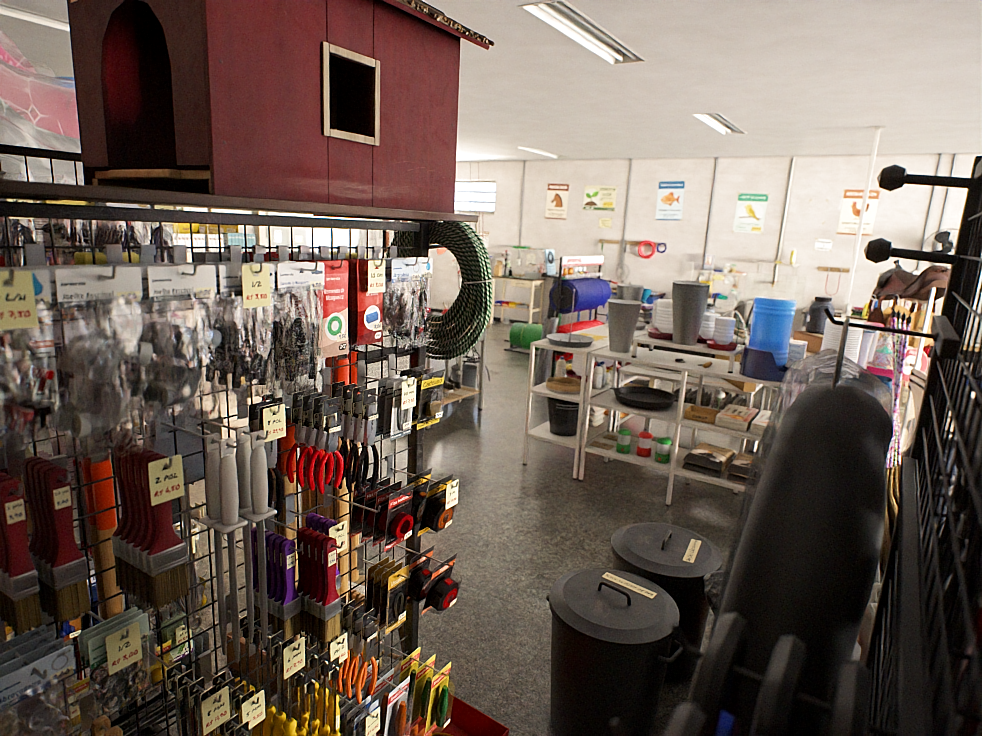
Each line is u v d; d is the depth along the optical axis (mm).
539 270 11064
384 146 1076
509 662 2566
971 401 640
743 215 9181
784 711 401
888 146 7488
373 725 1394
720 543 3661
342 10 954
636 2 3263
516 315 11633
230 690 1124
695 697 424
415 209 1170
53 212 825
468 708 2170
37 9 3902
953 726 341
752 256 9206
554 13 3549
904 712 417
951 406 634
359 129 1365
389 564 1445
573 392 4514
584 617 2034
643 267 10143
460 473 4495
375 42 1020
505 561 3341
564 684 2107
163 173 877
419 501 1448
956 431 549
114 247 900
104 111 949
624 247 10189
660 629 2011
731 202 9244
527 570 3264
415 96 1120
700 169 9409
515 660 2580
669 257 9883
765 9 3267
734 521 3956
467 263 1460
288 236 10633
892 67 4199
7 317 647
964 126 6055
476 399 6437
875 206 8267
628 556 2461
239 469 971
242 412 1131
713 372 3824
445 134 1207
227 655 2453
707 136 7441
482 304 1465
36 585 769
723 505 4185
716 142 7869
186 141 846
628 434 4287
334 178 996
